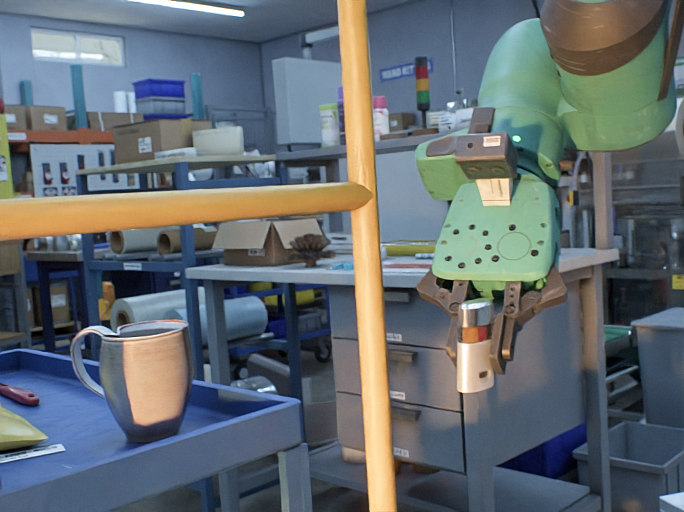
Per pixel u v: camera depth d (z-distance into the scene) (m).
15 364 1.179
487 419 1.950
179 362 0.774
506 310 0.662
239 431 0.724
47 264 4.443
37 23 8.172
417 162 0.767
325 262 2.507
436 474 2.640
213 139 2.999
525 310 0.660
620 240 4.261
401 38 8.672
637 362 3.664
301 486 0.779
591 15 0.657
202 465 0.696
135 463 0.649
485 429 1.945
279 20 9.041
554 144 0.733
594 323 2.340
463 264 0.688
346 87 0.718
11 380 1.118
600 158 2.299
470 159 0.657
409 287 1.984
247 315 2.993
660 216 3.822
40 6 7.783
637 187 3.696
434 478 2.604
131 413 0.766
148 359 0.756
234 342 2.981
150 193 0.572
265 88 10.239
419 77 4.189
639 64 0.682
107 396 0.775
